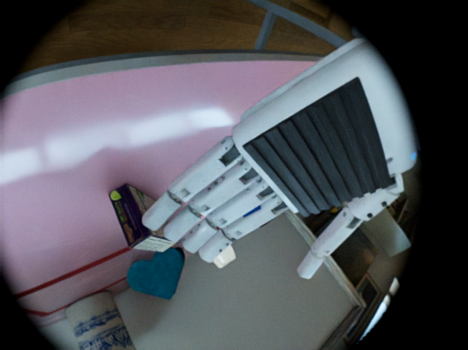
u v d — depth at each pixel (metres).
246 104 0.228
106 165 0.186
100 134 0.155
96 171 0.185
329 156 0.092
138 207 0.209
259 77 0.202
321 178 0.102
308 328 0.775
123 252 0.396
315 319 0.801
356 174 0.098
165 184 0.274
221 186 0.127
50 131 0.129
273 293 0.844
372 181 0.097
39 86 0.102
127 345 0.490
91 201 0.215
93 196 0.211
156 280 0.484
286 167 0.101
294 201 0.119
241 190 0.130
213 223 0.150
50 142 0.135
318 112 0.077
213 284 0.824
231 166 0.118
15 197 0.150
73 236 0.250
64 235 0.236
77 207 0.209
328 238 0.156
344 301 0.869
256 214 0.145
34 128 0.120
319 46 1.373
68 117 0.129
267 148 0.094
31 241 0.207
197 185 0.125
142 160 0.209
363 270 1.484
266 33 0.801
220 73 0.172
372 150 0.084
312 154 0.092
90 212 0.230
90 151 0.163
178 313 0.735
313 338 0.751
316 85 0.078
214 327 0.727
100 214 0.245
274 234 1.021
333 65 0.075
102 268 0.407
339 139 0.084
